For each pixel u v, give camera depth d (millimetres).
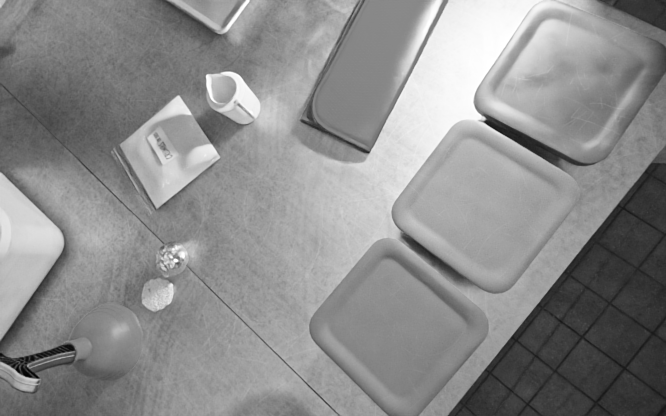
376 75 665
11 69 914
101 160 813
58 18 903
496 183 510
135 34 841
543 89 513
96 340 677
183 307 718
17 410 770
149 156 749
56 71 880
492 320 593
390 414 495
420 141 660
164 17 830
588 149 487
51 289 794
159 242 751
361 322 524
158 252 701
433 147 654
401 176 659
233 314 693
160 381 707
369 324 521
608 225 1369
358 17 687
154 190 744
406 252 519
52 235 758
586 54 507
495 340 588
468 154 524
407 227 524
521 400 1352
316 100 683
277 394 654
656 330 1290
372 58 669
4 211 647
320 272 667
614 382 1296
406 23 663
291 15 757
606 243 1362
